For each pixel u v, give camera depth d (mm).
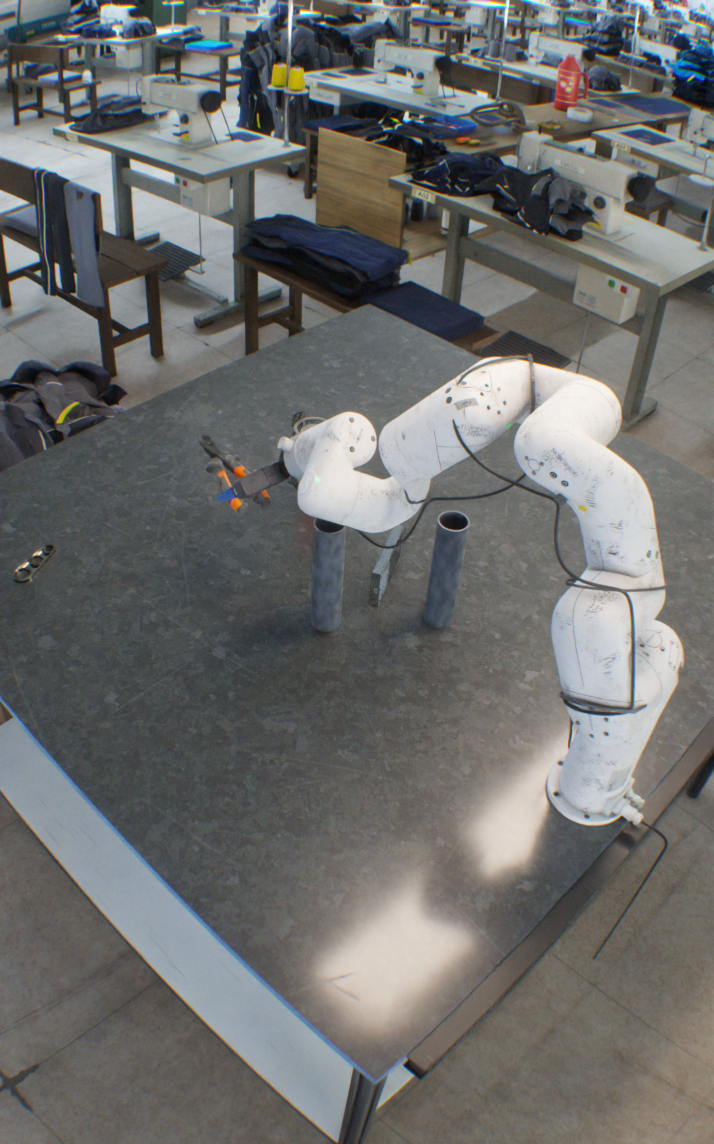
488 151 3751
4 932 1873
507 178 3006
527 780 1273
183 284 4116
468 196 3237
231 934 1079
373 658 1431
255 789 1243
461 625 1492
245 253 3410
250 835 1188
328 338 2170
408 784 1261
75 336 3832
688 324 4241
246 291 3533
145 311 4014
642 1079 1669
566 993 1843
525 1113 1625
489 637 1475
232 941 1072
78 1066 1652
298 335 2175
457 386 1019
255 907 1110
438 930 1097
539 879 1154
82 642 1423
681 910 1995
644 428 3500
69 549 1581
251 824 1201
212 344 3802
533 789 1261
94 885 1753
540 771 1285
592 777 1173
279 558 1589
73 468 1753
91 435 1837
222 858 1160
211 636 1448
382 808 1230
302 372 2047
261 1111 1619
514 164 5951
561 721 1353
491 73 4961
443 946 1080
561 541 1659
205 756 1279
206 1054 1709
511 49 4202
